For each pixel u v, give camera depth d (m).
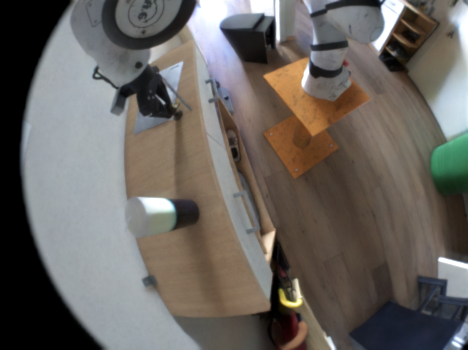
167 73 0.374
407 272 0.896
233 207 0.344
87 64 0.134
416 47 1.083
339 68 0.434
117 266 0.150
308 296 0.902
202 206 0.276
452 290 0.509
